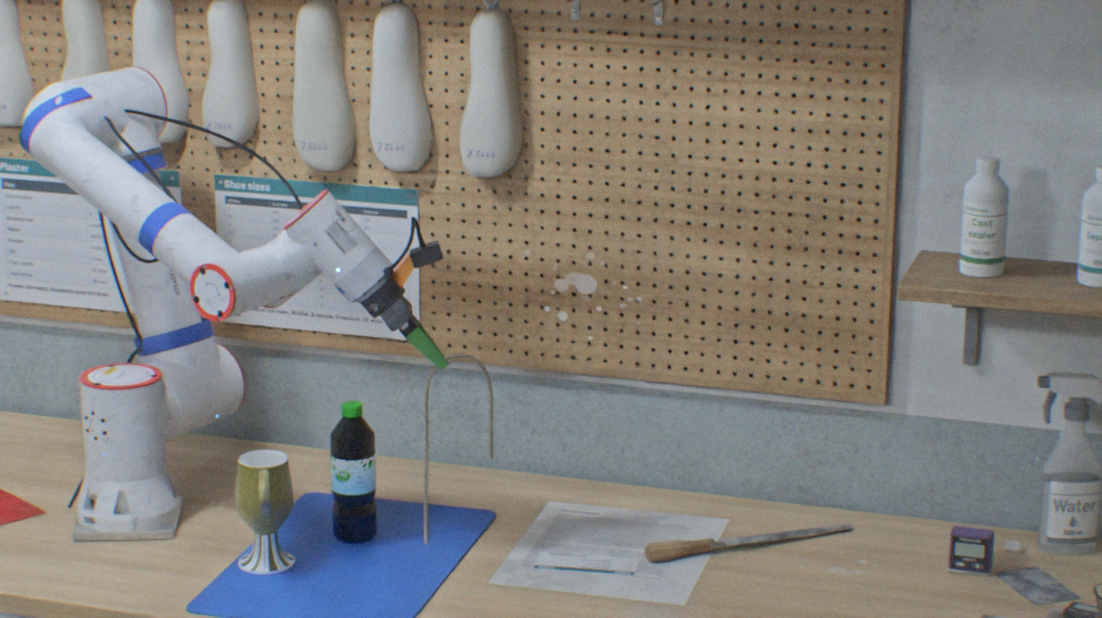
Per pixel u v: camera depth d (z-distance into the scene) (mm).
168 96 3469
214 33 3407
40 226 3645
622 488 3427
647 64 3257
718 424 3396
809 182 3250
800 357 3306
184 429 3288
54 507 3343
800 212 3246
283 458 3107
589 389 3447
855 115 3182
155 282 3289
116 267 3621
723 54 3218
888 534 3250
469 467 3514
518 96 3327
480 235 3412
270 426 3639
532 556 3167
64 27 3492
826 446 3352
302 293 3529
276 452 3114
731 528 3272
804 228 3251
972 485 3298
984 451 3278
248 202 3515
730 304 3317
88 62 3492
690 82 3244
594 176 3329
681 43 3233
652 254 3334
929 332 3255
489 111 3303
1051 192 3146
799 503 3390
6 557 3158
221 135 3316
